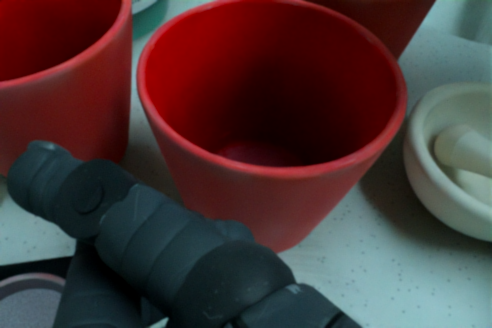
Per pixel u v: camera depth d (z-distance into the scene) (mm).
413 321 216
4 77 256
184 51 203
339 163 149
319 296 58
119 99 217
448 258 237
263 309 53
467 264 236
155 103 177
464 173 262
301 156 260
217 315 56
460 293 226
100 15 237
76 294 71
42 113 182
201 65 216
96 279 75
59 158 80
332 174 149
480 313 220
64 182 75
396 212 253
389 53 186
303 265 231
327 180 153
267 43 221
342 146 222
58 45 260
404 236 244
